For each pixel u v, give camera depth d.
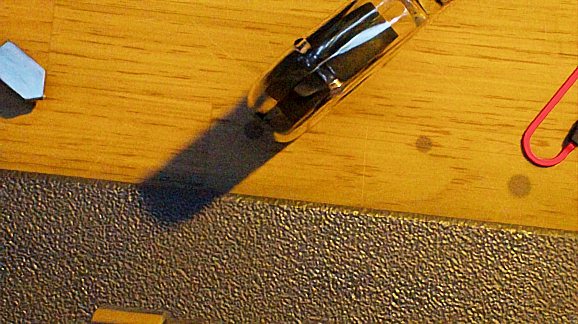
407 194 0.405
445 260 0.388
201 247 0.389
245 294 0.388
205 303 0.388
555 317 0.387
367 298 0.388
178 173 0.406
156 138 0.406
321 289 0.388
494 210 0.404
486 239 0.388
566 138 0.405
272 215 0.389
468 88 0.406
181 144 0.406
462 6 0.406
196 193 0.391
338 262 0.388
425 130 0.405
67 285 0.389
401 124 0.405
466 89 0.406
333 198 0.405
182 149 0.406
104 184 0.391
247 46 0.407
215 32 0.407
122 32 0.407
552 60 0.406
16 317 0.389
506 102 0.405
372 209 0.391
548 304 0.387
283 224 0.389
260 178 0.405
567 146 0.403
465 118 0.405
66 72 0.407
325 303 0.388
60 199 0.390
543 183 0.404
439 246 0.388
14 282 0.389
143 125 0.406
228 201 0.389
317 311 0.388
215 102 0.406
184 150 0.406
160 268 0.389
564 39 0.406
